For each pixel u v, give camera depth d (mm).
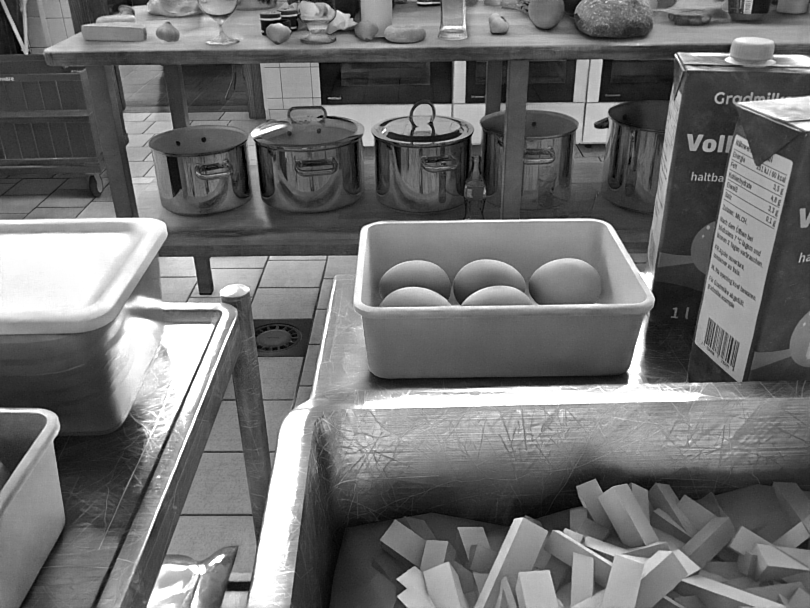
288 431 338
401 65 3936
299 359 2168
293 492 305
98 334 519
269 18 1682
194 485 1727
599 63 3498
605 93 3563
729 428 359
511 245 646
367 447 360
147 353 602
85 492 467
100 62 1604
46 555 417
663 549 314
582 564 300
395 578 326
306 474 314
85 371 513
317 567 317
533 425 357
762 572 310
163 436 513
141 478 477
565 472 368
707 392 358
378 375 546
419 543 326
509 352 534
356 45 1601
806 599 301
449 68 3519
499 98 2191
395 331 525
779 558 312
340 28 1716
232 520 1632
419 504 374
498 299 556
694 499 376
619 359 538
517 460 364
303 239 1866
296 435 335
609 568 297
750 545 319
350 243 1842
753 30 1685
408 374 544
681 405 354
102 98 1684
